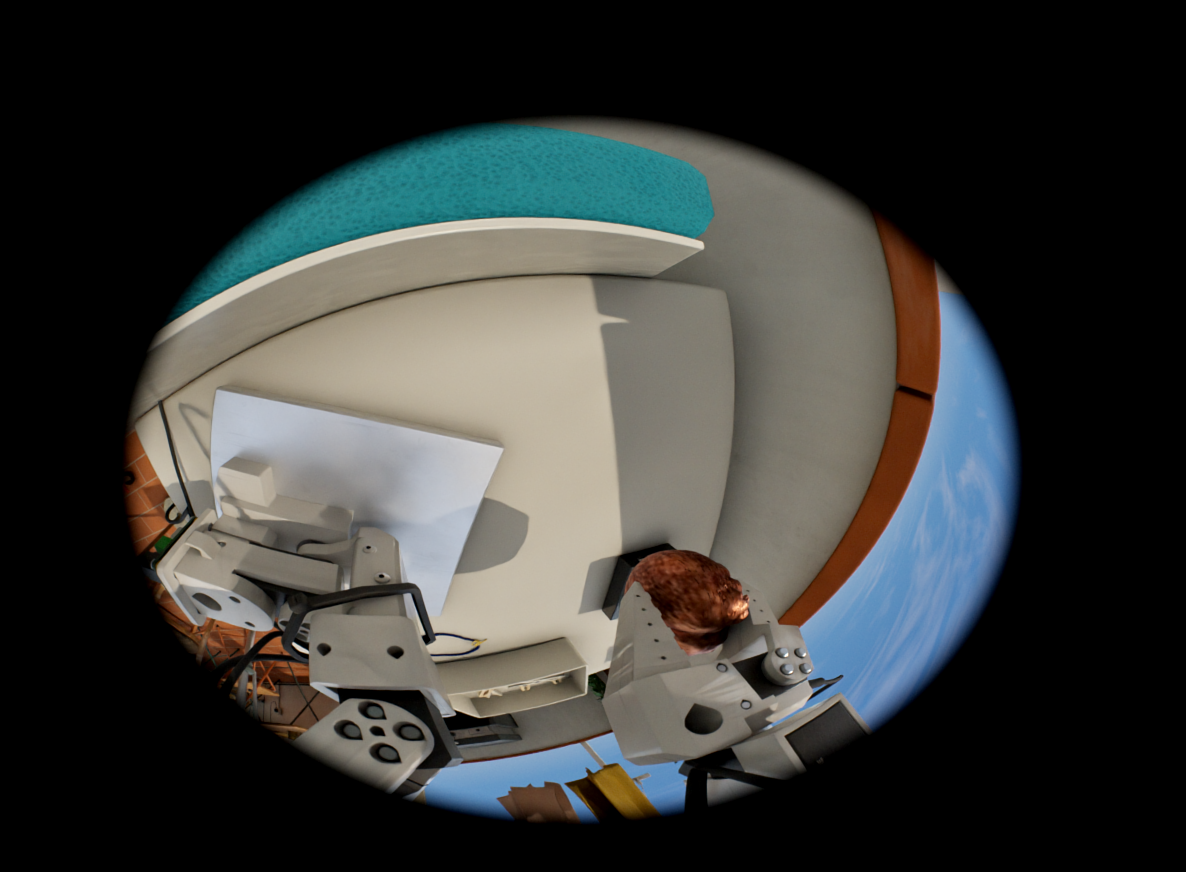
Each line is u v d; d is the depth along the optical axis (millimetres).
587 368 155
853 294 97
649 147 95
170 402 52
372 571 86
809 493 206
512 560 197
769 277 146
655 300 148
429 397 130
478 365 133
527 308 127
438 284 105
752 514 277
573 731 1192
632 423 183
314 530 102
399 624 63
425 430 128
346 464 117
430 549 156
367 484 125
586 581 240
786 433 211
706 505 257
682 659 77
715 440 222
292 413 94
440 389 131
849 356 129
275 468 99
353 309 93
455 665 230
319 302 62
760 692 55
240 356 72
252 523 83
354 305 95
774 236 111
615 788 251
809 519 211
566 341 143
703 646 103
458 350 125
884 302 80
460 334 121
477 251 57
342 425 109
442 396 133
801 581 226
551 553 208
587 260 88
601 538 221
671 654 79
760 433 237
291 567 76
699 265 193
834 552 172
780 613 256
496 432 153
